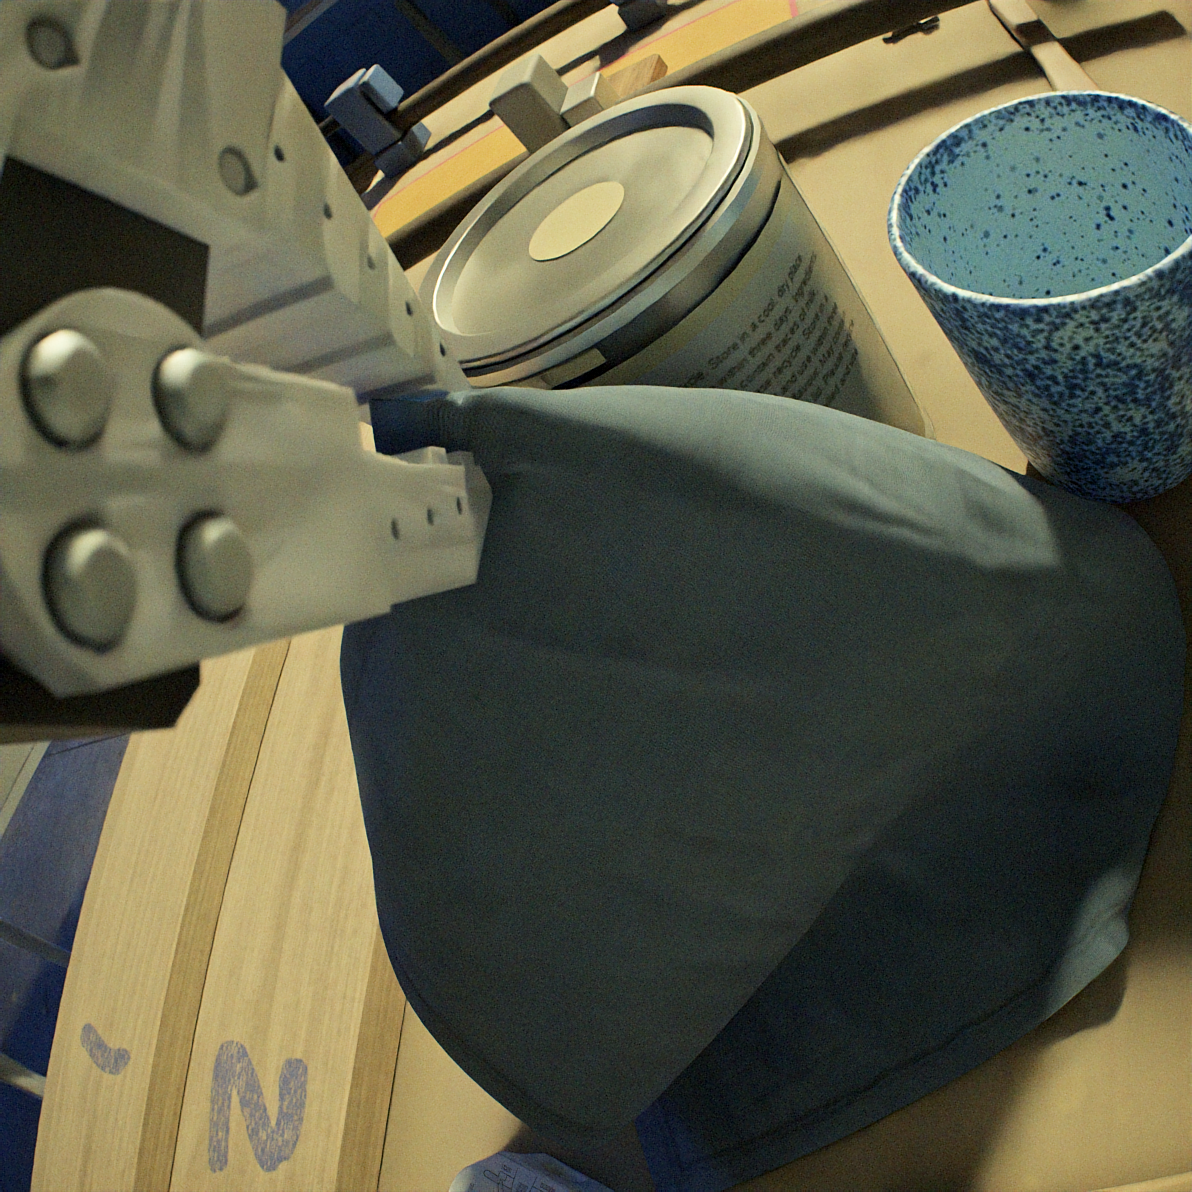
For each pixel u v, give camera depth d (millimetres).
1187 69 277
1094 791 187
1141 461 193
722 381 202
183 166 53
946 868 205
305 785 345
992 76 351
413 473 98
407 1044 276
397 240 523
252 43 61
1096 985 168
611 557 127
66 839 2281
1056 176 205
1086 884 174
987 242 221
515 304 215
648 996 159
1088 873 175
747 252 189
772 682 142
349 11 3425
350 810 320
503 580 129
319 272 84
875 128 382
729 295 190
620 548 126
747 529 131
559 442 120
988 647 160
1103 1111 151
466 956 157
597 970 154
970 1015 182
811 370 212
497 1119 241
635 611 131
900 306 313
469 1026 168
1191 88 271
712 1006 168
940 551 148
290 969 296
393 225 707
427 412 112
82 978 385
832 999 205
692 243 179
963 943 192
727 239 184
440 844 145
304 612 57
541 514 123
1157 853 174
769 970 175
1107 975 168
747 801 150
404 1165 249
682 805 146
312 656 389
